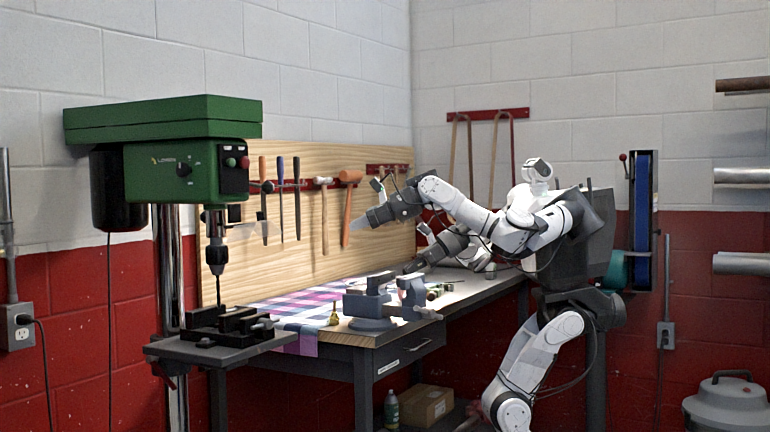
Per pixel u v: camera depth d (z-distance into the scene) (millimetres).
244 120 1645
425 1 3484
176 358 1581
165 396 1765
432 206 1889
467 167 3428
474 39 3362
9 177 1675
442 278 2923
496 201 3361
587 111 3107
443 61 3456
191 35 2220
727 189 2837
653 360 3033
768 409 2546
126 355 2016
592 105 3094
